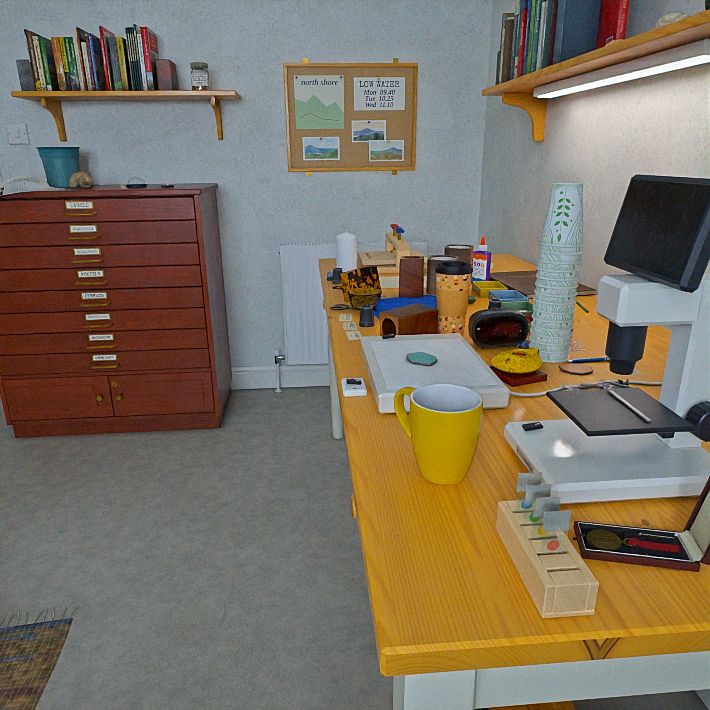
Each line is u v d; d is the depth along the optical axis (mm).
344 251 1903
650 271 628
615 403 721
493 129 2502
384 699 1261
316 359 2837
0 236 2164
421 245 2690
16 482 2122
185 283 2279
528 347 1178
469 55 2517
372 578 552
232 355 2887
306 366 2926
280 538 1794
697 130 1215
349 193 2670
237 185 2618
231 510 1939
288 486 2075
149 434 2475
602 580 544
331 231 2722
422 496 681
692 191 582
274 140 2567
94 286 2254
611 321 664
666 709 1231
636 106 1432
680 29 962
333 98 2518
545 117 1962
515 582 543
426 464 694
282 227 2697
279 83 2492
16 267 2206
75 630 1455
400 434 831
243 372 2910
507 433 785
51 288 2243
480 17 2470
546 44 1517
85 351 2338
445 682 522
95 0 2336
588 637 484
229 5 2380
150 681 1312
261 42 2434
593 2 1438
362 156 2609
